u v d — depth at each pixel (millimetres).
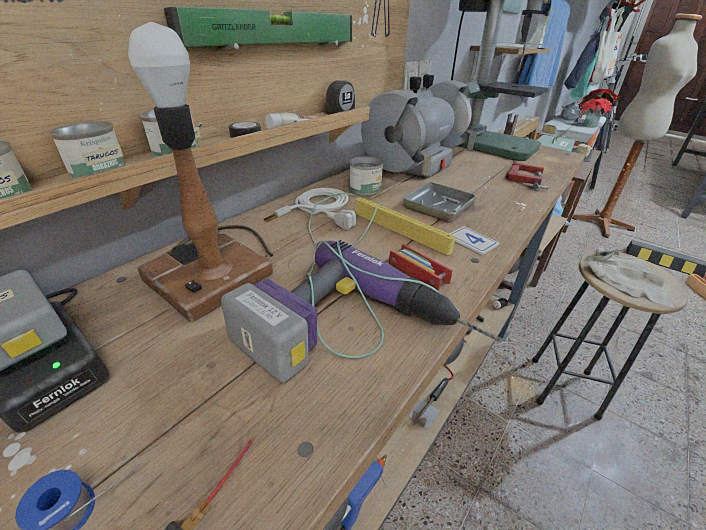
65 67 401
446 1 1053
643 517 1024
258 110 644
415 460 965
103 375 370
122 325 457
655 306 966
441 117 873
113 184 422
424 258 560
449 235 609
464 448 1213
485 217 746
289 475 310
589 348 1609
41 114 400
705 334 1692
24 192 358
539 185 870
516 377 1469
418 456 974
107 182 416
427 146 908
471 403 1363
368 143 872
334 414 361
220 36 514
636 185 3416
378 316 485
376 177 806
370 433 345
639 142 2270
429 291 456
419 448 993
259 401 371
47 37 377
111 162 422
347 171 956
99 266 549
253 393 379
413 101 800
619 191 2474
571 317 1785
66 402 347
